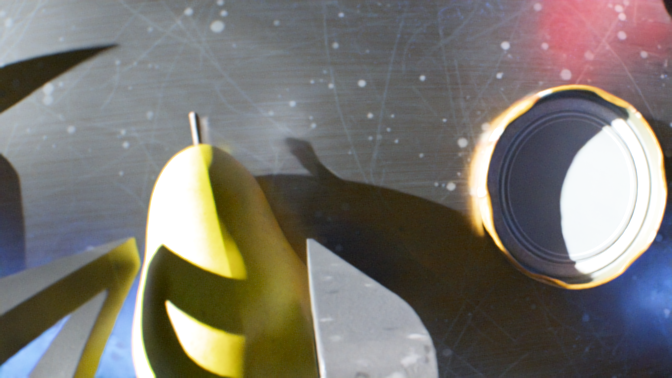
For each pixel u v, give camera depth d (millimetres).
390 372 82
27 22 131
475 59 198
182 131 162
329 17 175
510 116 197
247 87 168
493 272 214
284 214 180
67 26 138
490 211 199
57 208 147
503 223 211
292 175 179
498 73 202
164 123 159
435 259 204
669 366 255
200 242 130
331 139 183
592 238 227
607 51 218
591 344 236
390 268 198
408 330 90
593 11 213
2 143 134
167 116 159
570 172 219
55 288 86
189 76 160
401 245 198
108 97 149
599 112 220
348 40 179
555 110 213
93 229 153
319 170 183
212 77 163
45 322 83
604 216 228
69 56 140
